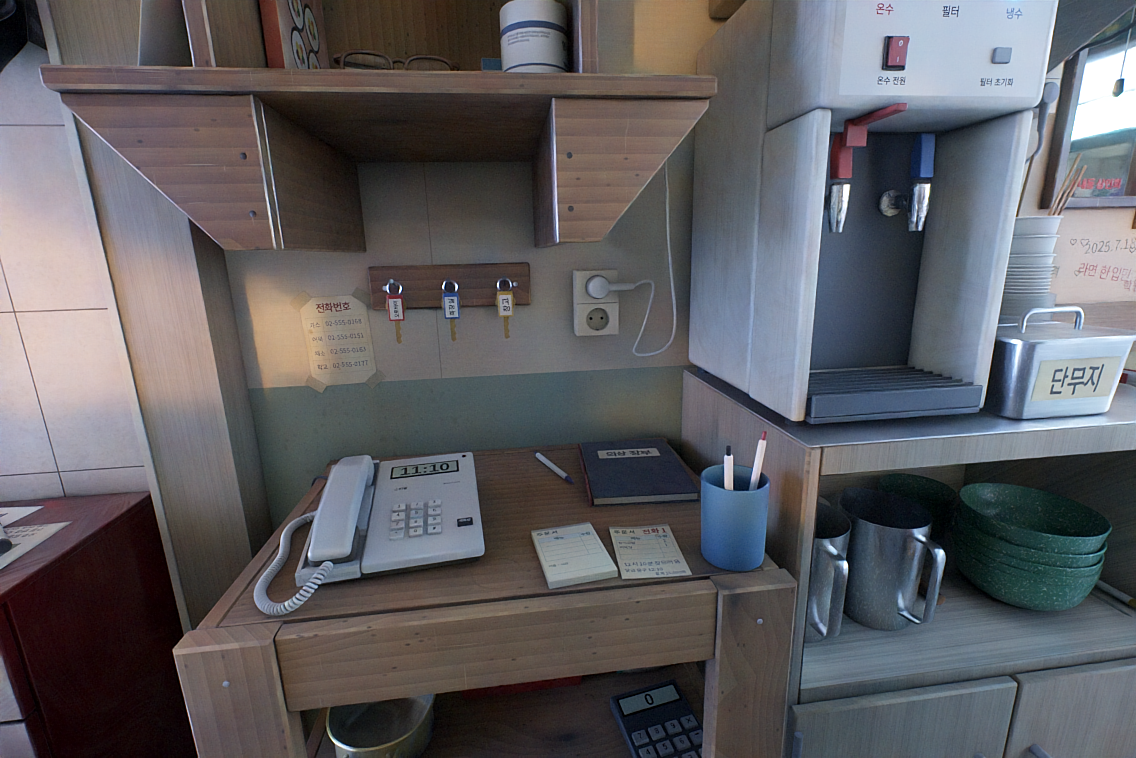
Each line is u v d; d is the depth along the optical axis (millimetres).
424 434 909
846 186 586
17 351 756
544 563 561
